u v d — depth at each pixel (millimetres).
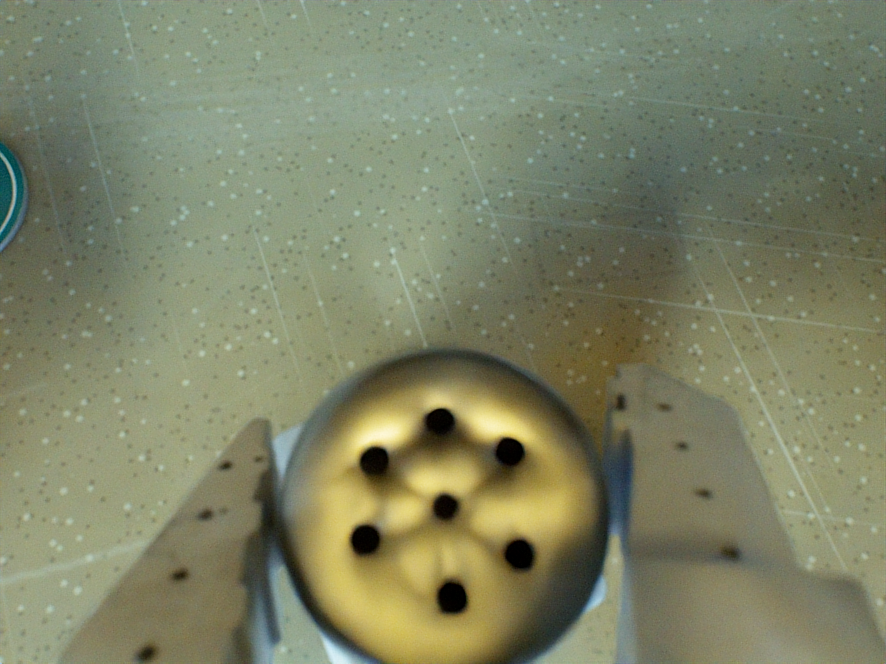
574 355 191
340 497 85
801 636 52
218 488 90
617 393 105
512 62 217
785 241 202
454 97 213
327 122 210
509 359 190
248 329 191
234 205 201
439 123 211
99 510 177
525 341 192
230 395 186
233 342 190
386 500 86
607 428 108
